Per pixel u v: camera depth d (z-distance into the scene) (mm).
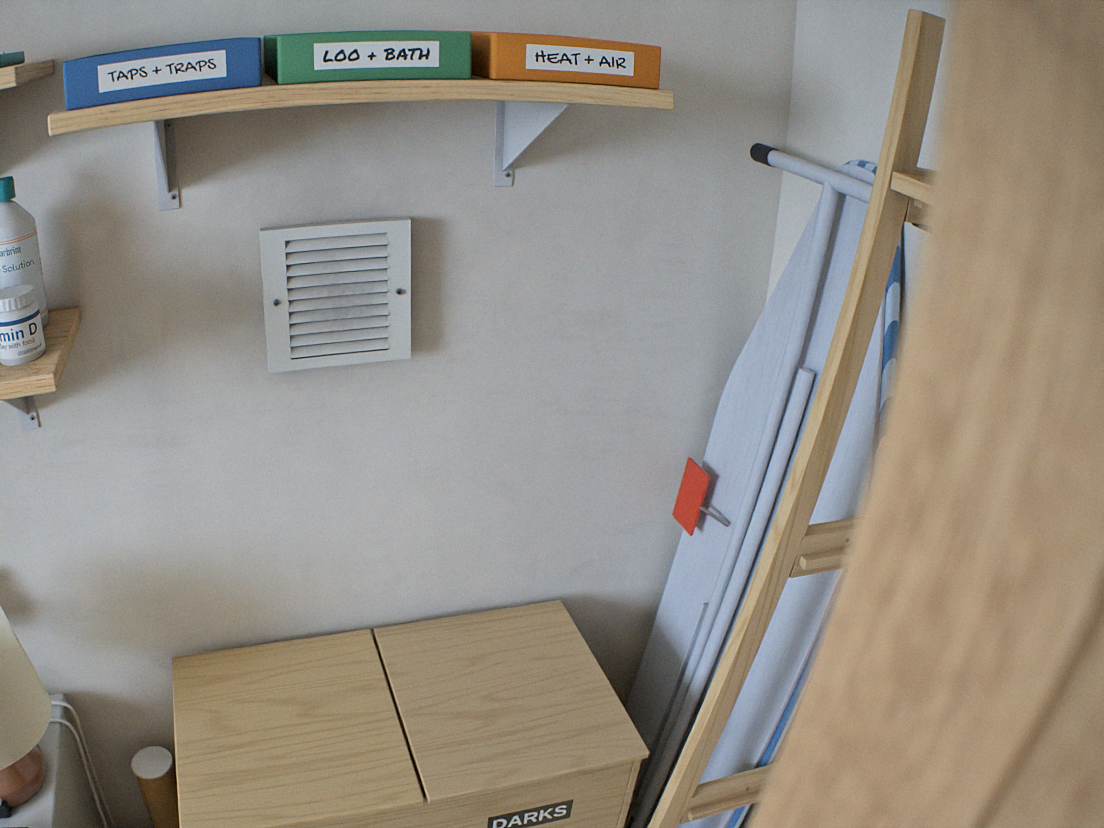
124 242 930
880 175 667
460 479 1225
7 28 748
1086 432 129
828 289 959
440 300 1069
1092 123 108
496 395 1164
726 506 1219
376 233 977
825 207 897
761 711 1146
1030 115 122
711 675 1271
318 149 926
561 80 714
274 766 1077
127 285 960
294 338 1024
